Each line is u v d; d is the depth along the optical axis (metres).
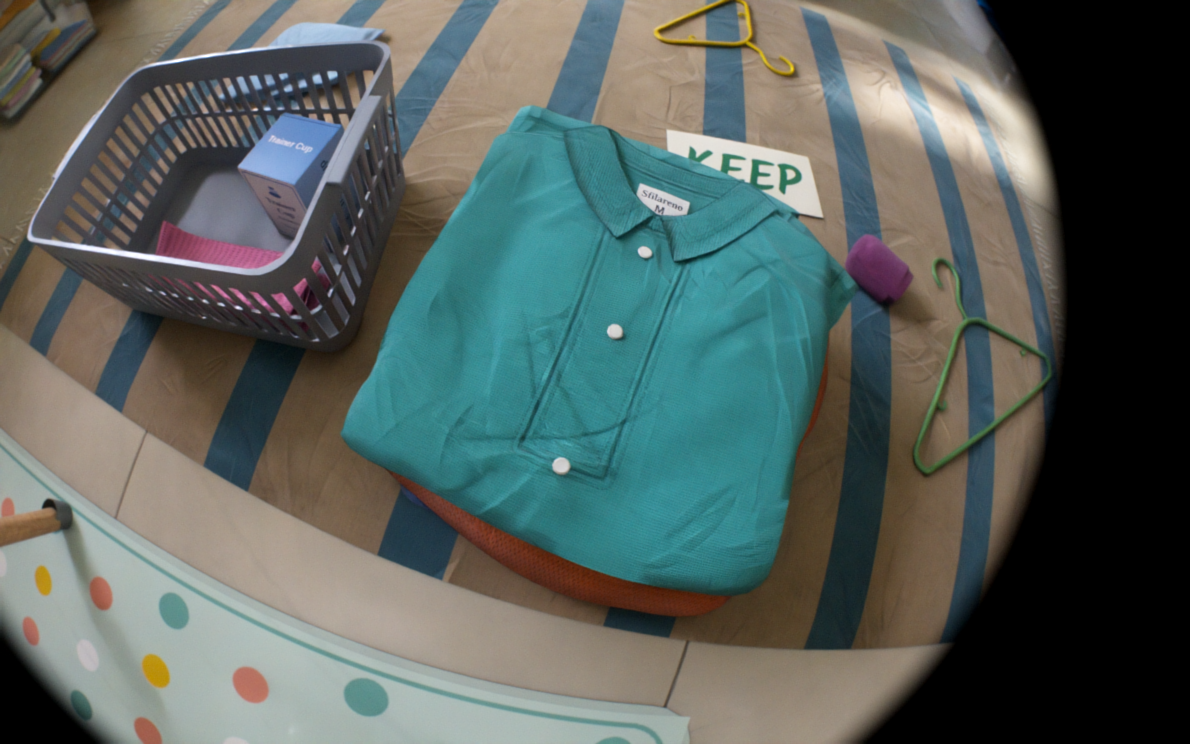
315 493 0.450
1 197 0.750
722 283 0.346
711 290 0.345
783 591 0.363
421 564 0.416
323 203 0.376
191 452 0.477
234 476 0.463
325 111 0.547
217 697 0.349
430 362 0.337
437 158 0.627
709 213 0.384
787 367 0.312
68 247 0.377
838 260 0.517
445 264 0.369
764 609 0.359
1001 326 0.444
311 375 0.506
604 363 0.330
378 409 0.322
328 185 0.375
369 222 0.494
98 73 0.906
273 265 0.341
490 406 0.323
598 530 0.282
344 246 0.572
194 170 0.660
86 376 0.526
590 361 0.331
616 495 0.292
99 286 0.497
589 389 0.323
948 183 0.561
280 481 0.457
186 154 0.637
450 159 0.624
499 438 0.311
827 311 0.332
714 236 0.371
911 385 0.435
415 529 0.429
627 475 0.297
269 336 0.501
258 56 0.485
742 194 0.391
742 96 0.653
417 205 0.594
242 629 0.387
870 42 0.736
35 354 0.553
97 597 0.394
